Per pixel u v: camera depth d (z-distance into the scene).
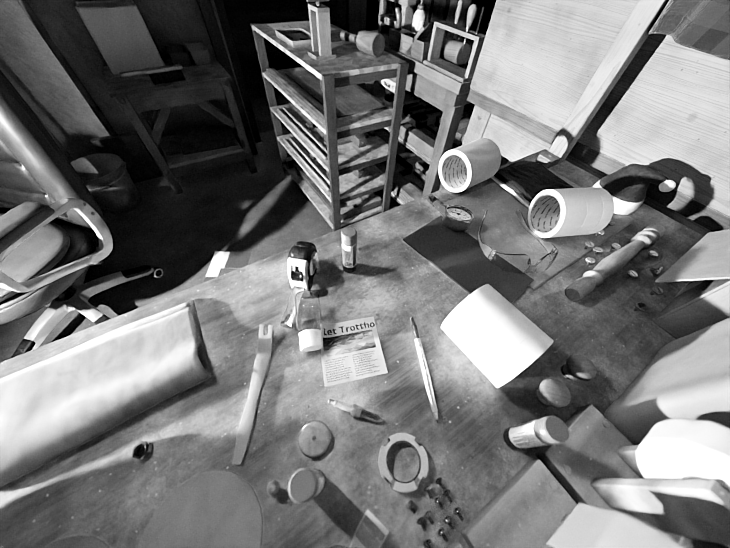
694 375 0.300
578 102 0.667
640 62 0.614
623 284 0.517
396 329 0.435
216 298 0.451
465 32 0.942
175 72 1.451
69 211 0.966
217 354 0.396
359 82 1.078
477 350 0.354
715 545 0.298
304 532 0.287
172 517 0.288
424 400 0.373
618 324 0.463
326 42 1.046
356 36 1.161
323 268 0.501
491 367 0.344
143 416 0.343
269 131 2.436
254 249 1.596
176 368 0.354
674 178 0.645
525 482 0.304
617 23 0.619
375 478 0.319
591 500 0.297
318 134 1.485
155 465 0.314
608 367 0.416
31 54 1.391
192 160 1.762
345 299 0.464
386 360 0.404
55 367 0.365
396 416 0.359
